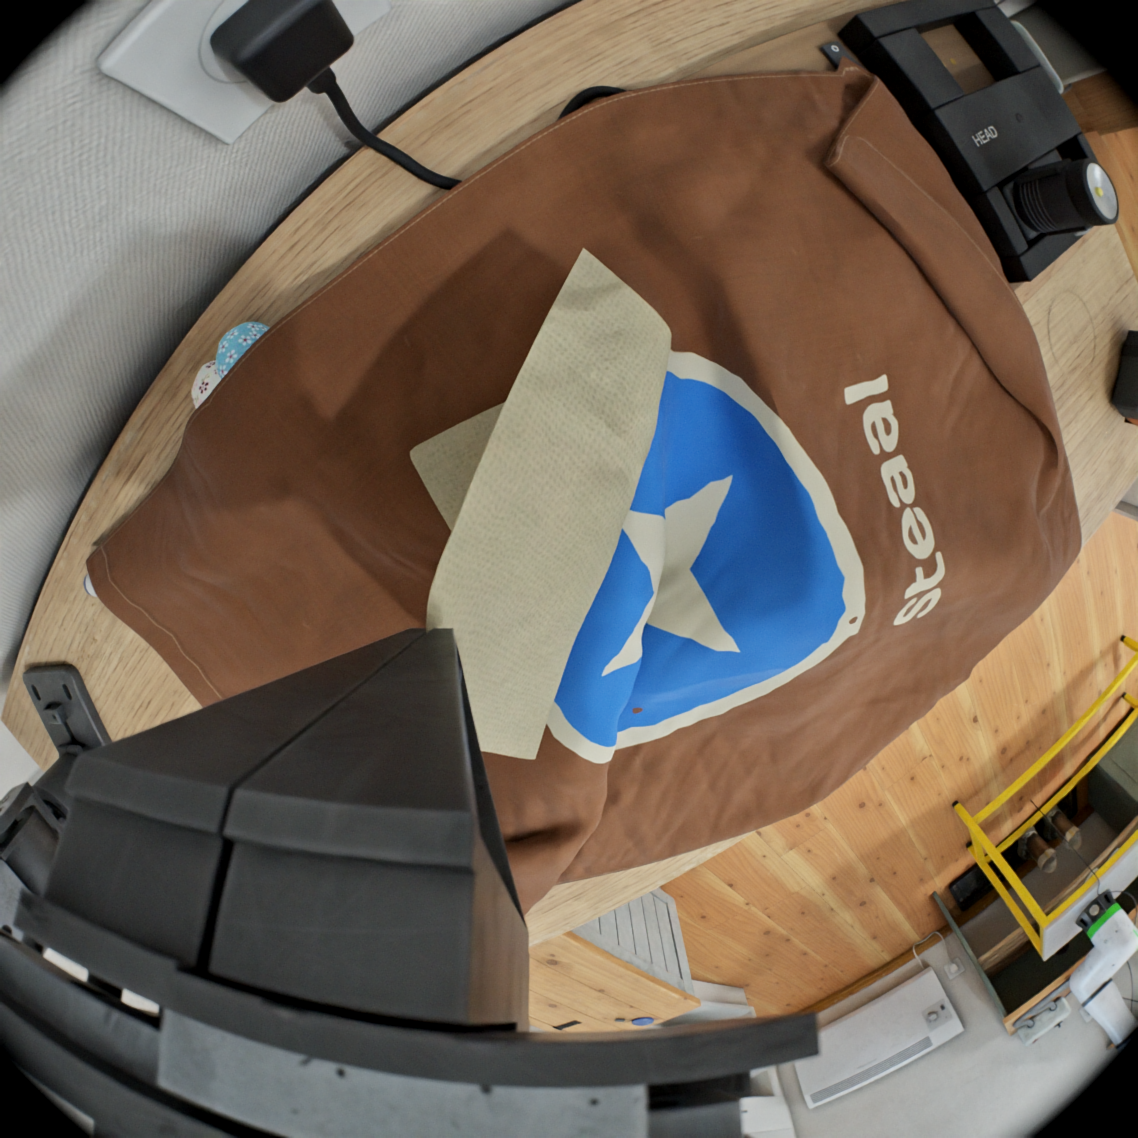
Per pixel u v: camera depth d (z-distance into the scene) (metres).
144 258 0.166
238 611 0.264
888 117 0.162
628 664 0.255
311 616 0.266
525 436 0.157
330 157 0.211
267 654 0.273
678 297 0.219
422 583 0.259
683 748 0.299
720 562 0.242
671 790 0.310
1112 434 0.242
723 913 1.593
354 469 0.216
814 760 0.306
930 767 1.418
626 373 0.180
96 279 0.149
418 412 0.226
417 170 0.196
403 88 0.194
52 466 0.216
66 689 0.278
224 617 0.265
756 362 0.202
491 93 0.188
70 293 0.140
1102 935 0.775
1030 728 1.407
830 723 0.291
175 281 0.200
